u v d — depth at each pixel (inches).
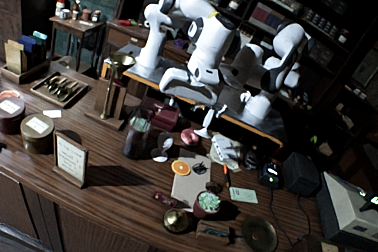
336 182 40.13
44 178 25.31
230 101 31.65
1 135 26.29
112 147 33.99
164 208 29.89
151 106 41.39
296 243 29.90
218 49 24.64
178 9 37.40
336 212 36.57
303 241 28.19
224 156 41.46
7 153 24.97
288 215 37.70
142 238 25.78
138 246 30.70
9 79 34.16
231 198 35.77
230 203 35.01
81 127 34.19
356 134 86.58
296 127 87.92
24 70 35.31
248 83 36.05
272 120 62.10
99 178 29.11
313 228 37.41
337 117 88.14
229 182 38.43
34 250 44.48
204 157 40.61
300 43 37.33
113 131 36.50
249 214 34.75
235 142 47.86
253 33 85.19
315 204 42.91
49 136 27.01
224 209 33.67
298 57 46.82
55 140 24.03
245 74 32.29
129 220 26.54
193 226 29.48
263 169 42.77
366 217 32.88
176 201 29.00
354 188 42.26
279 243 32.29
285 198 40.82
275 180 40.89
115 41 78.96
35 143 25.86
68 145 23.98
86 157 23.94
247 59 32.08
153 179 32.78
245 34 85.97
